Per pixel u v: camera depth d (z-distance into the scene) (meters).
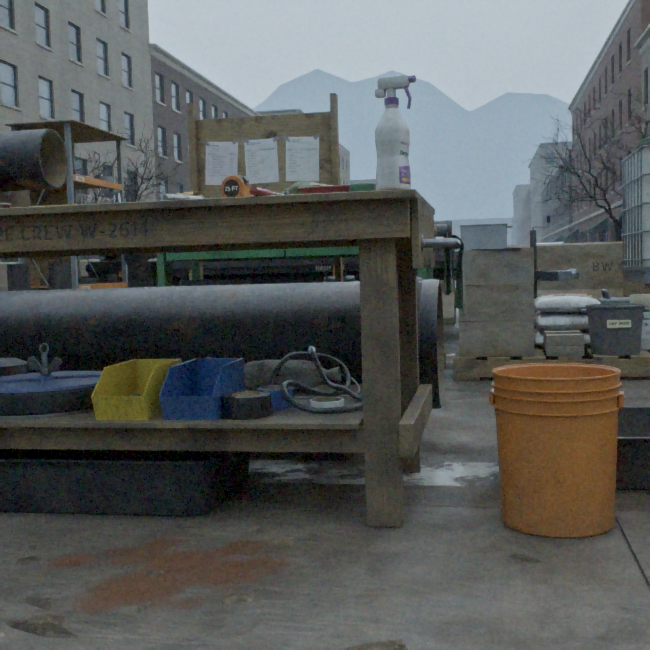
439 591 1.634
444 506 2.209
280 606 1.585
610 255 8.712
